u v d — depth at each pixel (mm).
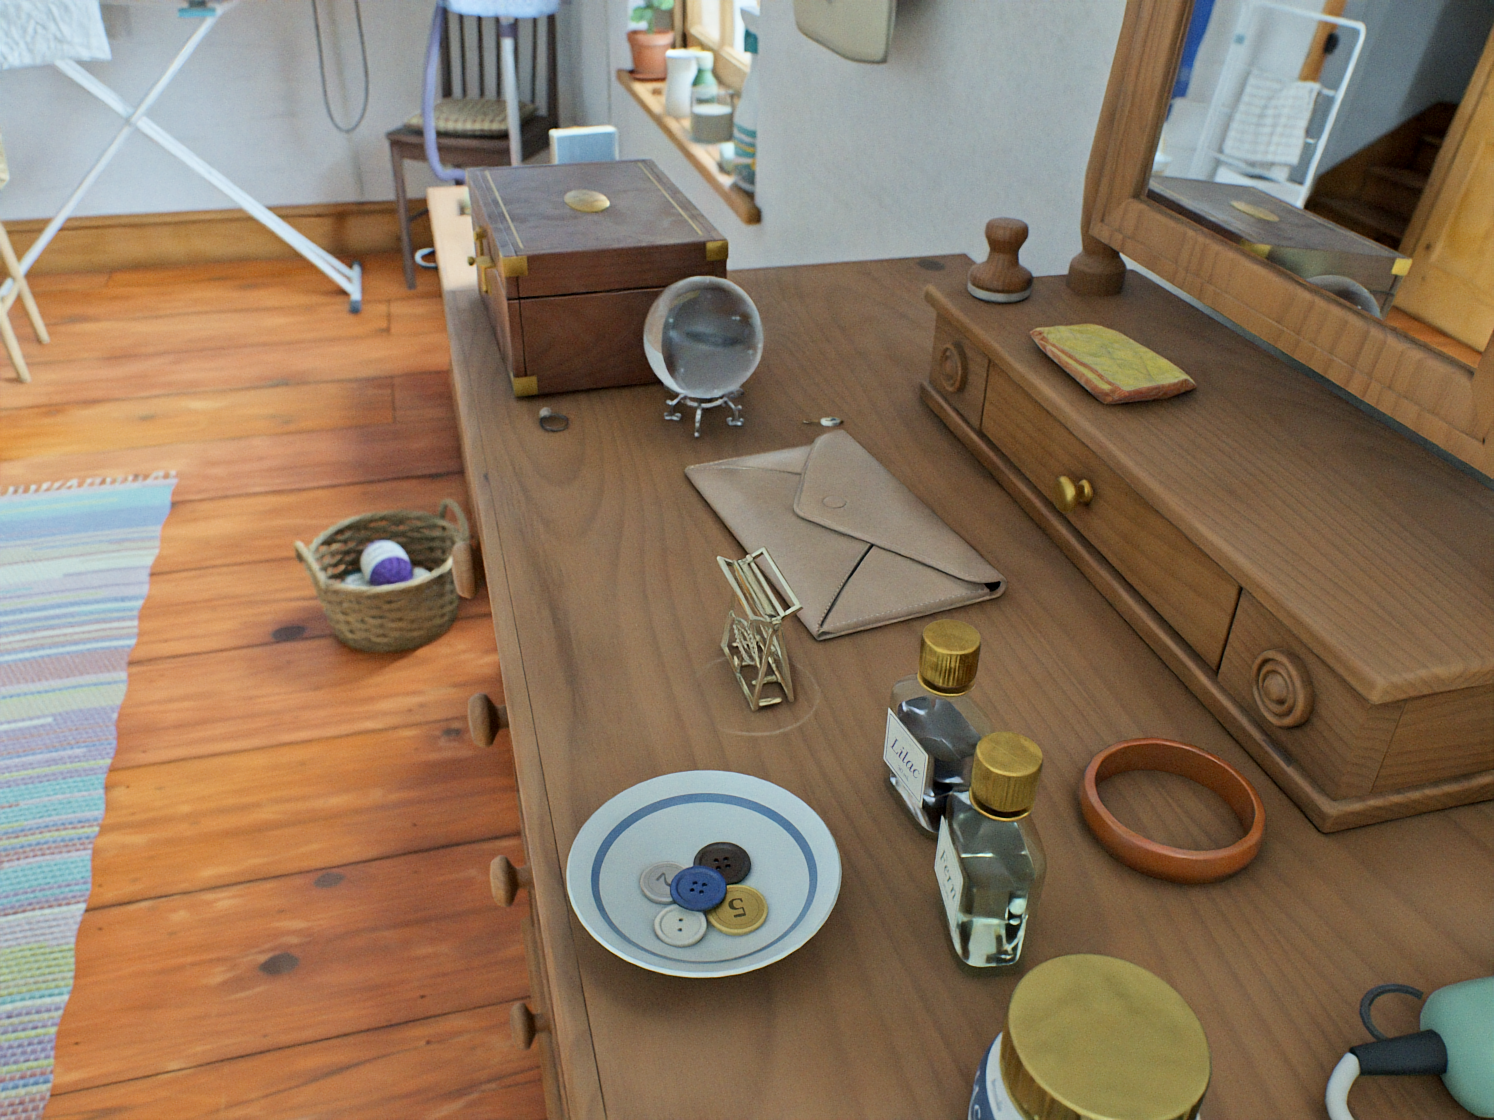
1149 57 703
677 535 701
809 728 557
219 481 2592
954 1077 406
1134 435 631
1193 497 576
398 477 2623
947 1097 399
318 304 3496
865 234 1476
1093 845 498
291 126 3653
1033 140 1052
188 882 1642
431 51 3029
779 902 461
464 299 1021
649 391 870
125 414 2860
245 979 1510
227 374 3067
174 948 1548
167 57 3474
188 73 3509
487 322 978
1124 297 810
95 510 2469
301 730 1912
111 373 3058
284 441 2757
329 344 3246
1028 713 570
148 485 2562
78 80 3093
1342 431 641
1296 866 490
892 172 1369
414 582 2012
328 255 3565
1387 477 597
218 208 3716
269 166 3695
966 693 472
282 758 1856
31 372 3053
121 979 1506
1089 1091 334
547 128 3510
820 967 443
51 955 1531
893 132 1352
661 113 2452
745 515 698
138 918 1587
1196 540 558
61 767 1821
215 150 3632
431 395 2983
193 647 2091
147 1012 1466
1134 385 657
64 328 3305
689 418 834
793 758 539
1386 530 553
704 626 624
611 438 805
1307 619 493
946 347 807
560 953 446
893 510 691
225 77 3539
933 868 485
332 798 1784
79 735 1884
